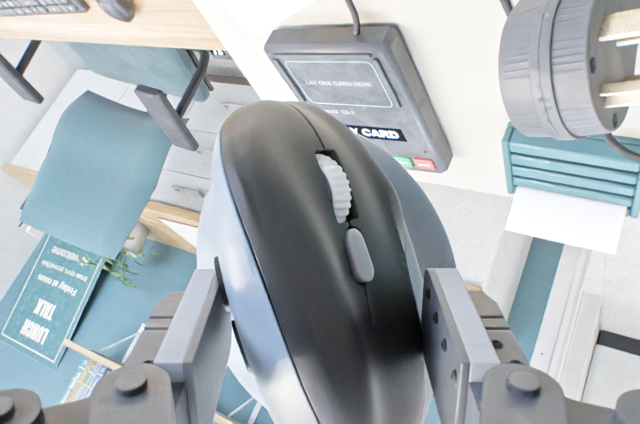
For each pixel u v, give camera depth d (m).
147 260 2.640
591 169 0.431
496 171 0.529
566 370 2.838
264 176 0.108
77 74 2.922
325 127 0.132
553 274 1.899
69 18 1.108
